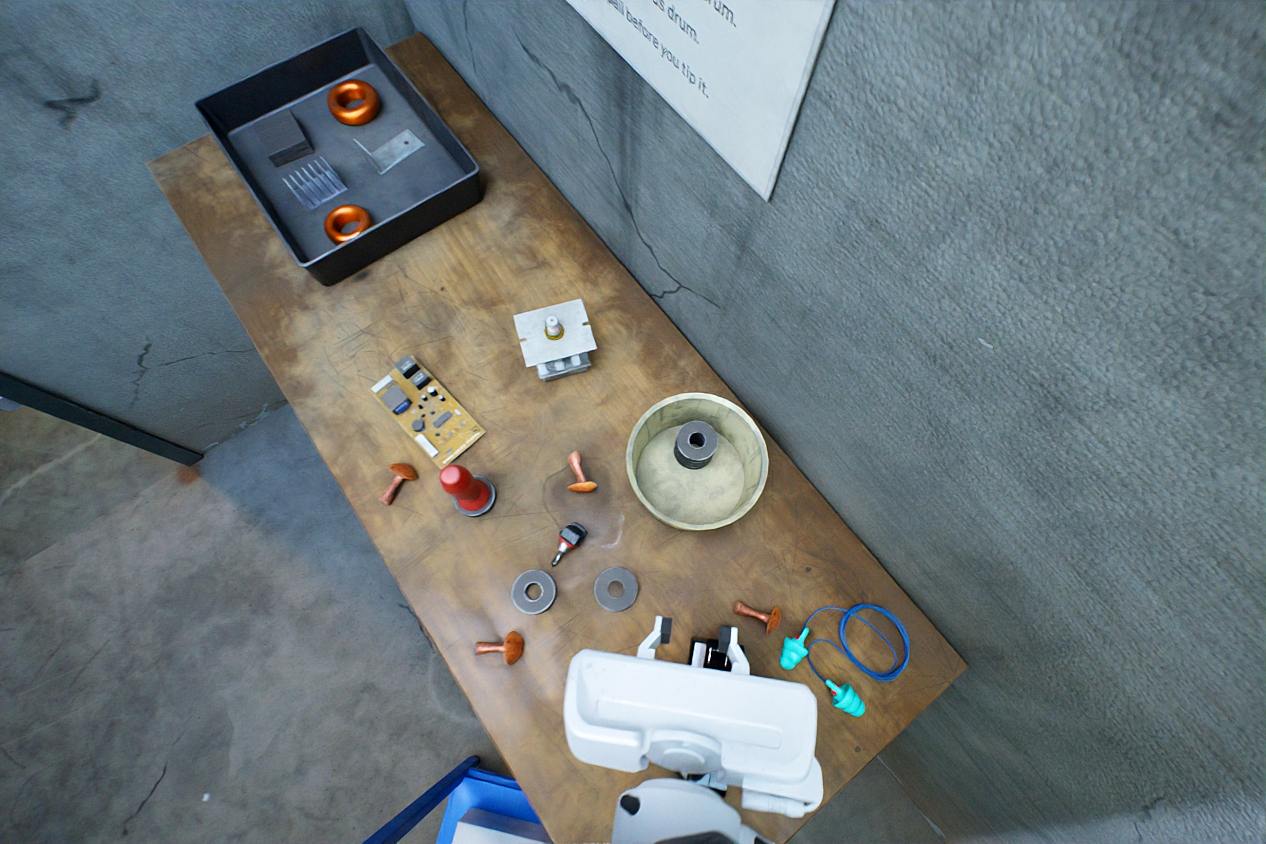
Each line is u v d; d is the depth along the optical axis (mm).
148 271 1172
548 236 938
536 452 819
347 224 934
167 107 976
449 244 930
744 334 724
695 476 808
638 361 869
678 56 508
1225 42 233
